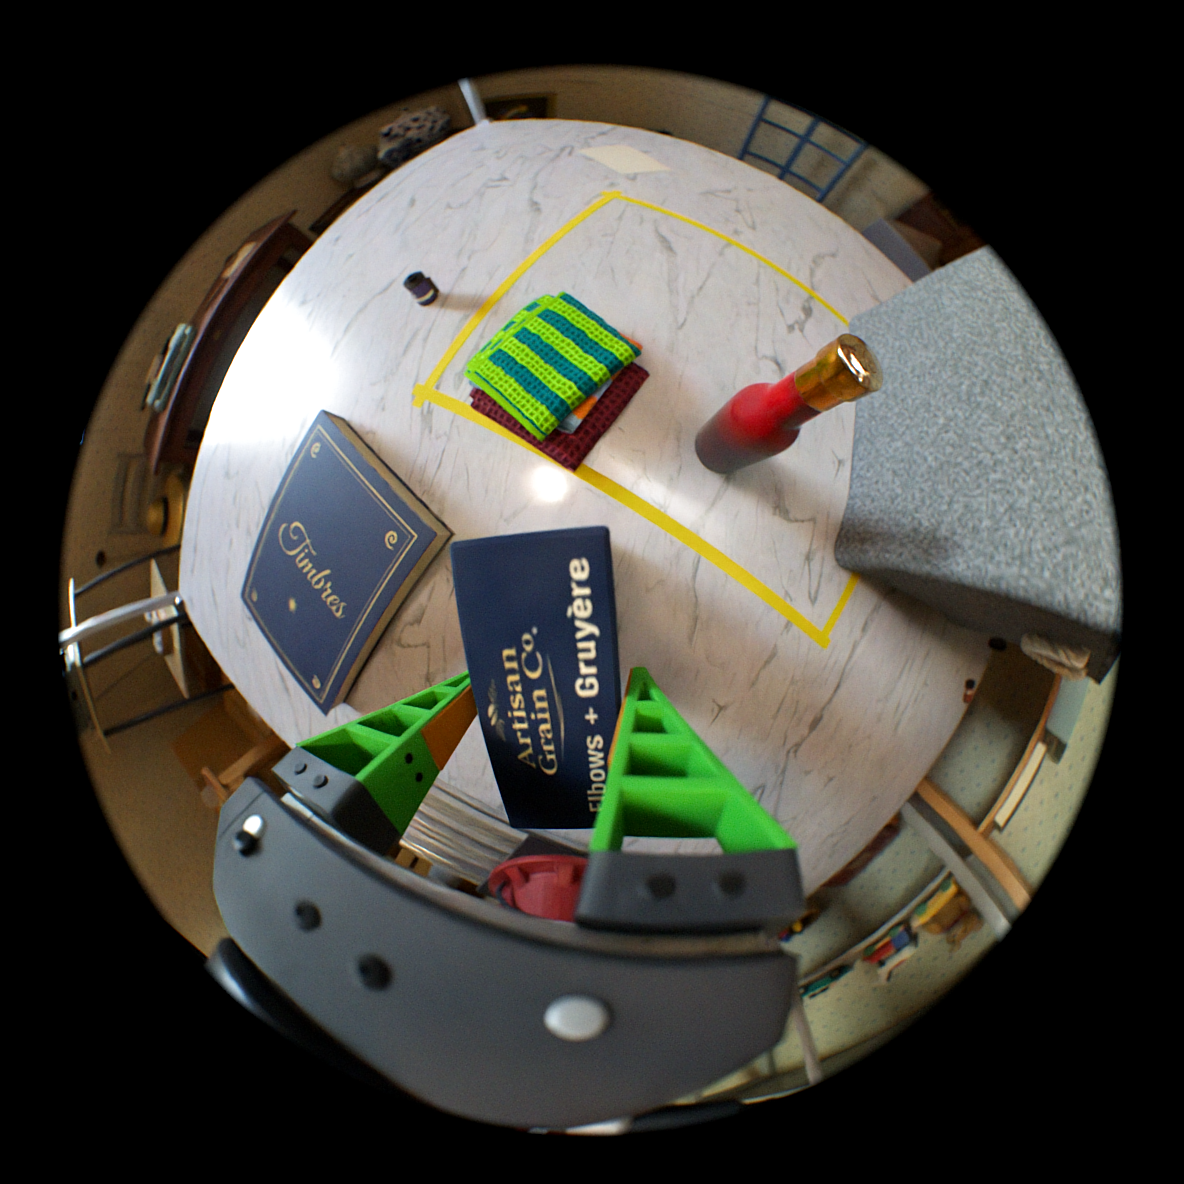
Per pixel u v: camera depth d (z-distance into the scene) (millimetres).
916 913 206
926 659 309
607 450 273
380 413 263
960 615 237
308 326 228
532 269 230
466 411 265
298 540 249
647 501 281
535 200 198
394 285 226
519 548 83
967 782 422
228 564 296
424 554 265
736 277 225
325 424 227
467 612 87
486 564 84
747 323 239
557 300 216
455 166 155
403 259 216
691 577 293
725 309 237
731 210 191
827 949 459
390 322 239
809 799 351
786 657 308
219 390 574
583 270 230
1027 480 55
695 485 277
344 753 74
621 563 292
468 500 282
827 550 285
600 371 224
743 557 289
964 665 312
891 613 297
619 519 284
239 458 264
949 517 138
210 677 912
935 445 144
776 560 288
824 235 182
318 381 250
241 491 275
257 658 324
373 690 323
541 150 154
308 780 51
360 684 322
